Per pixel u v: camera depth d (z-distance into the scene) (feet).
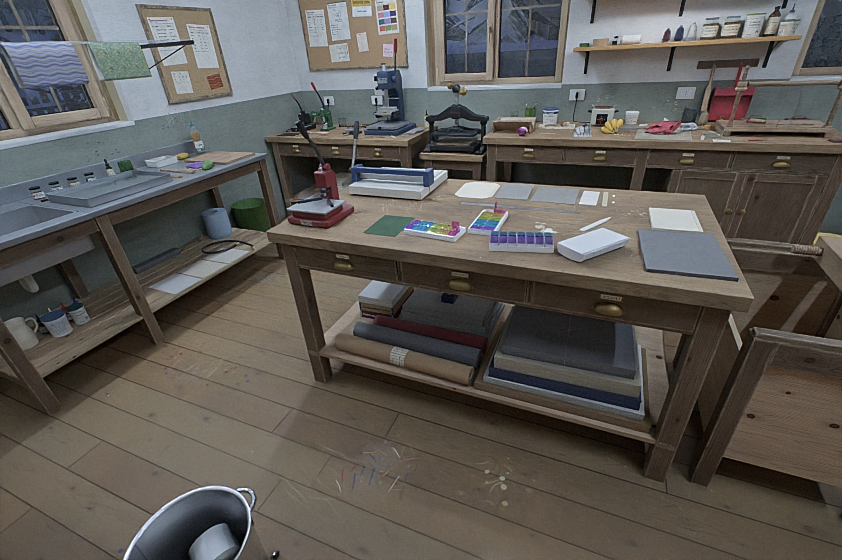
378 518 5.021
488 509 5.040
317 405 6.685
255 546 4.136
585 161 9.566
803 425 4.332
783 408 4.328
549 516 4.924
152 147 9.873
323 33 12.895
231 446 6.077
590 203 5.878
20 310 8.033
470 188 6.802
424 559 4.591
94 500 5.450
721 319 3.944
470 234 5.175
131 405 6.927
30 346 7.270
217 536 4.381
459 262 4.657
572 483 5.271
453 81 12.538
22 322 7.142
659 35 9.745
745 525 4.713
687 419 4.620
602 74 10.560
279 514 5.136
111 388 7.321
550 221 5.392
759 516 4.791
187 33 10.192
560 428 6.020
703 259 4.195
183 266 9.856
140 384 7.368
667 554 4.498
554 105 11.339
